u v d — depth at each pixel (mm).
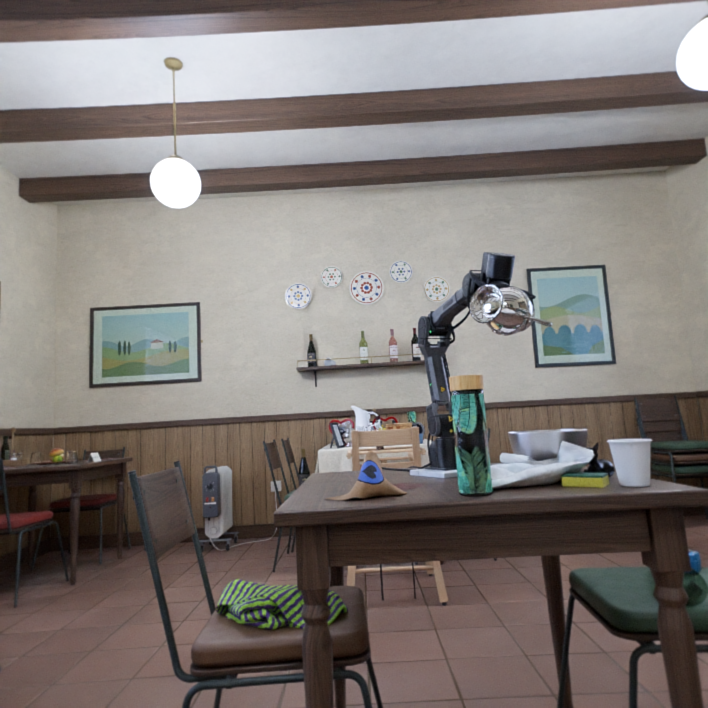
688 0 2749
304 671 1010
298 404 4763
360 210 5001
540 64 3402
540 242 4942
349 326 4854
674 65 3509
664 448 4197
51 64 3170
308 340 4840
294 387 4784
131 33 2736
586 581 1439
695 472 4045
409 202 5007
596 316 4832
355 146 4243
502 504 997
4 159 4185
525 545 1034
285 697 1863
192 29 2727
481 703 1754
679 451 4063
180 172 2986
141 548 4481
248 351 4832
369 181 4515
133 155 4206
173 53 3120
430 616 2543
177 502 1460
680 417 4551
